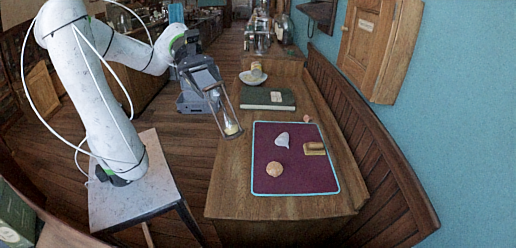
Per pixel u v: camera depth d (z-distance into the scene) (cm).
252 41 169.9
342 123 79.0
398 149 40.6
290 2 202.8
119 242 53.0
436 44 26.6
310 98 115.9
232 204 58.1
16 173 66.1
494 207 11.2
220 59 403.0
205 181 154.0
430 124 30.8
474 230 14.0
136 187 58.4
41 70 172.9
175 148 182.6
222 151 77.1
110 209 49.1
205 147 186.6
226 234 66.5
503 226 7.9
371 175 53.8
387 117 47.9
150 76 235.4
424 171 31.5
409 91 38.0
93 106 29.1
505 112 11.3
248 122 93.5
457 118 22.9
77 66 23.0
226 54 434.3
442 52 25.3
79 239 25.7
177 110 237.2
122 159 38.4
